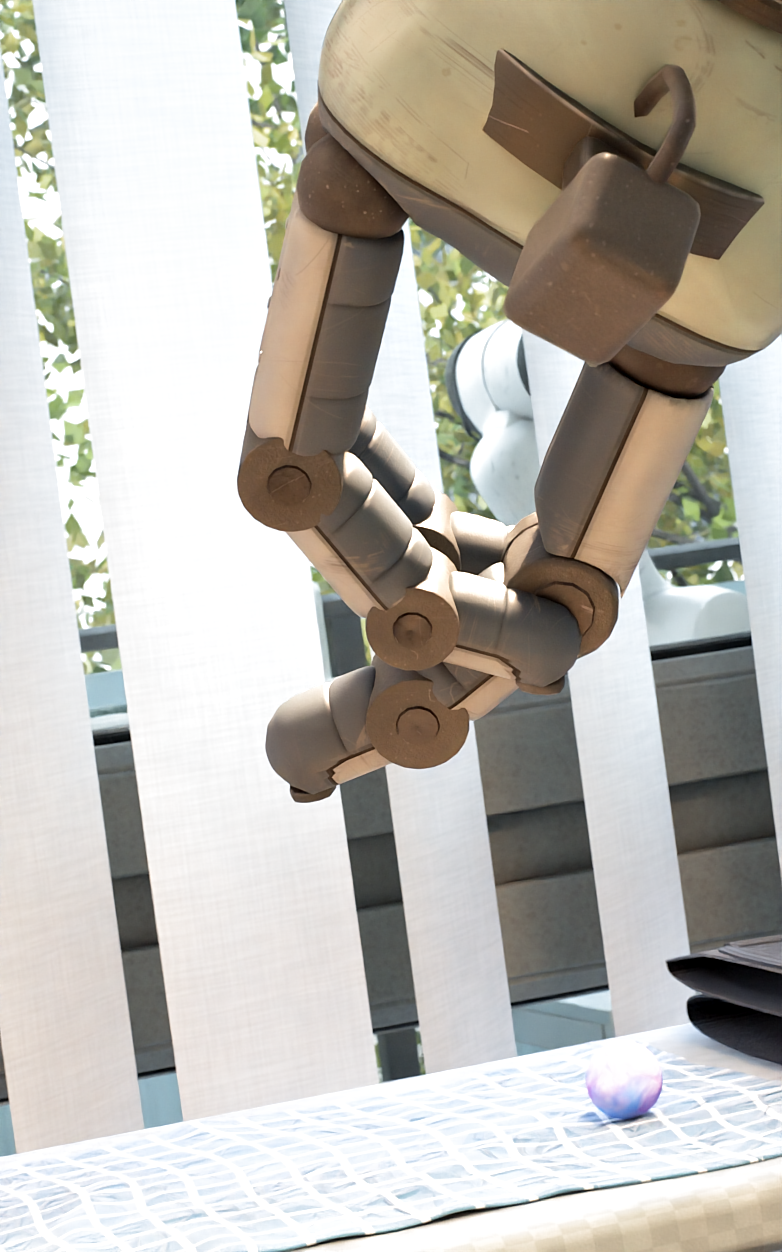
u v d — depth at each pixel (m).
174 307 1.701
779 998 1.523
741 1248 1.268
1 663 1.653
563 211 0.429
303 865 1.730
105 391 1.679
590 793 1.738
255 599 1.721
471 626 0.523
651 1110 1.437
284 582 1.732
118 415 1.682
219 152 1.723
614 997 1.738
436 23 0.473
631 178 0.427
